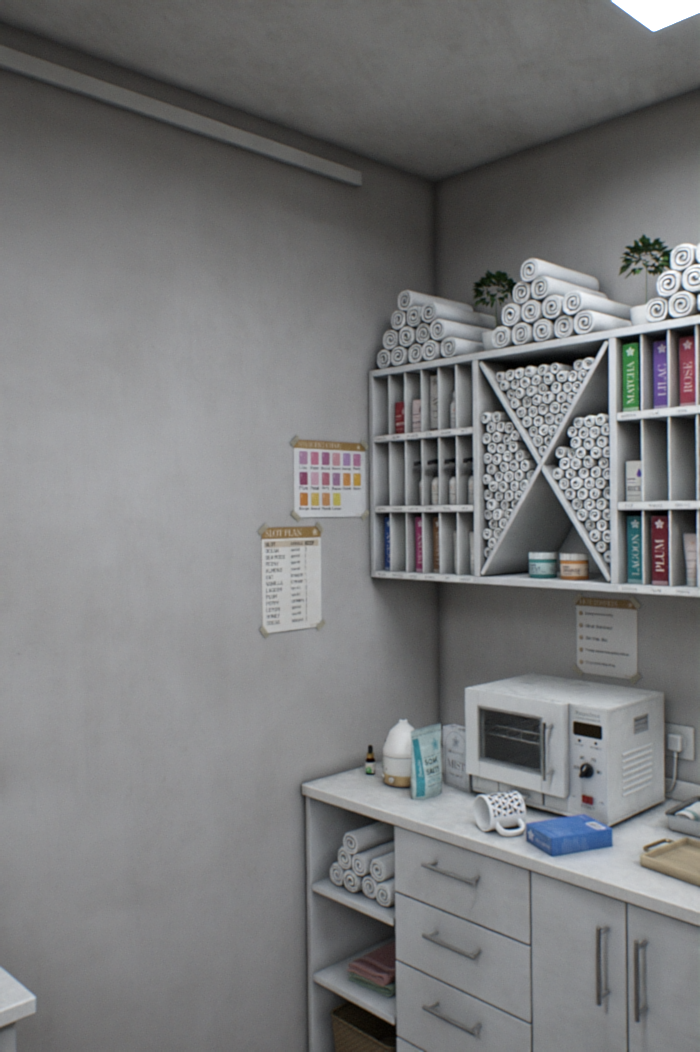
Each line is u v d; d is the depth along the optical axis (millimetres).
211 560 2303
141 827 2162
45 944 1996
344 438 2625
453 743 2454
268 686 2430
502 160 2707
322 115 2403
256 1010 2399
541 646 2631
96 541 2083
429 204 2885
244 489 2376
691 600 2302
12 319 1948
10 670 1943
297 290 2503
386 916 2294
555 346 2220
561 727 2157
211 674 2302
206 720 2291
